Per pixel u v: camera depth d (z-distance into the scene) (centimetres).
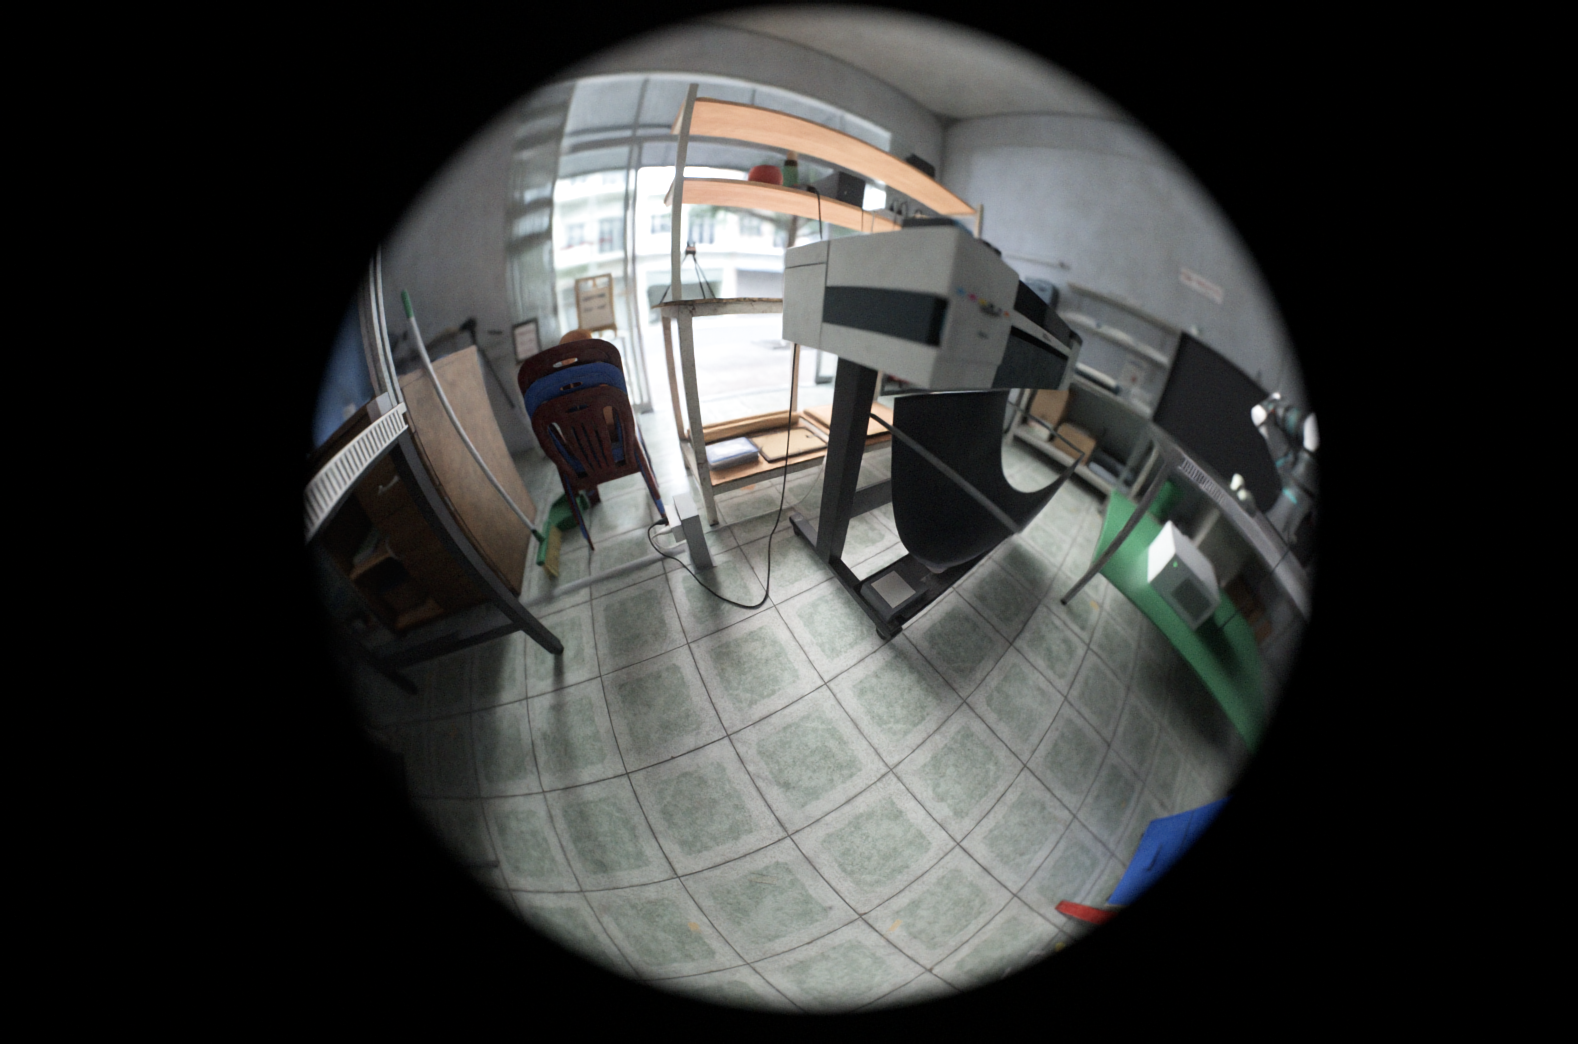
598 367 61.5
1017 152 92.8
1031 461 198.6
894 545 114.9
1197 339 50.0
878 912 20.4
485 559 57.6
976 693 67.6
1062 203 101.5
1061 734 52.0
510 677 50.2
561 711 49.6
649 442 168.6
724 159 179.8
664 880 22.6
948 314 29.2
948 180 171.0
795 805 44.7
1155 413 97.1
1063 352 61.4
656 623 78.8
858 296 39.7
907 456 72.3
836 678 72.1
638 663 67.7
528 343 106.2
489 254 59.3
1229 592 59.3
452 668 40.2
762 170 46.4
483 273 64.6
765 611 87.4
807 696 67.6
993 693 67.0
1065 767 43.0
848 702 66.8
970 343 34.4
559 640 63.9
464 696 36.3
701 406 221.2
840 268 40.1
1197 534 88.7
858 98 83.5
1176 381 75.9
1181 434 83.2
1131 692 54.9
